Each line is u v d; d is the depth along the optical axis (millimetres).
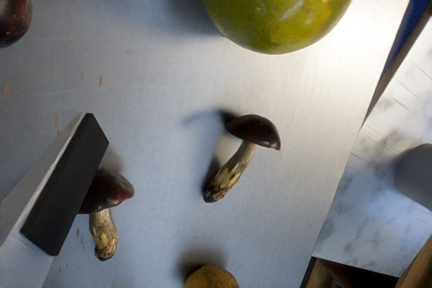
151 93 171
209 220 219
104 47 154
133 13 153
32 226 59
